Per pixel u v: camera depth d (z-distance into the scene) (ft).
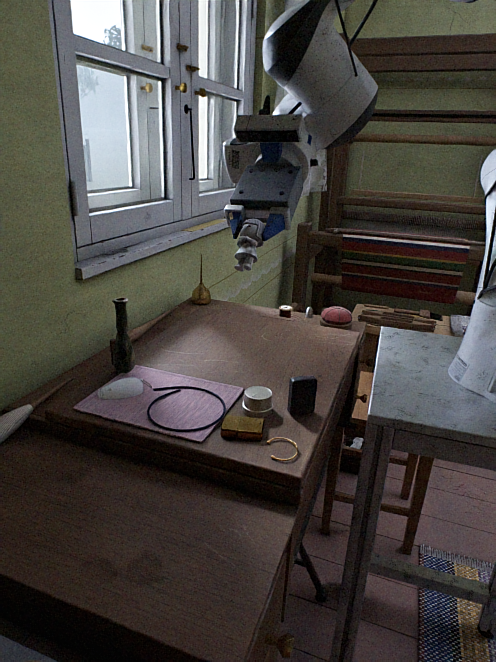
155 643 1.311
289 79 2.060
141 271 3.431
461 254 6.088
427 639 3.821
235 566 1.542
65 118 2.617
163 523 1.706
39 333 2.562
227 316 3.440
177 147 3.819
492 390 2.394
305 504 2.061
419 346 3.027
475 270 9.037
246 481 1.872
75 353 2.877
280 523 1.726
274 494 1.844
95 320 3.011
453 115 6.680
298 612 4.023
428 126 8.506
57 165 2.486
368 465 2.323
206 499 1.829
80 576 1.486
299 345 2.981
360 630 3.891
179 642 1.300
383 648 3.757
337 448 4.432
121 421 2.080
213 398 2.292
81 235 2.899
